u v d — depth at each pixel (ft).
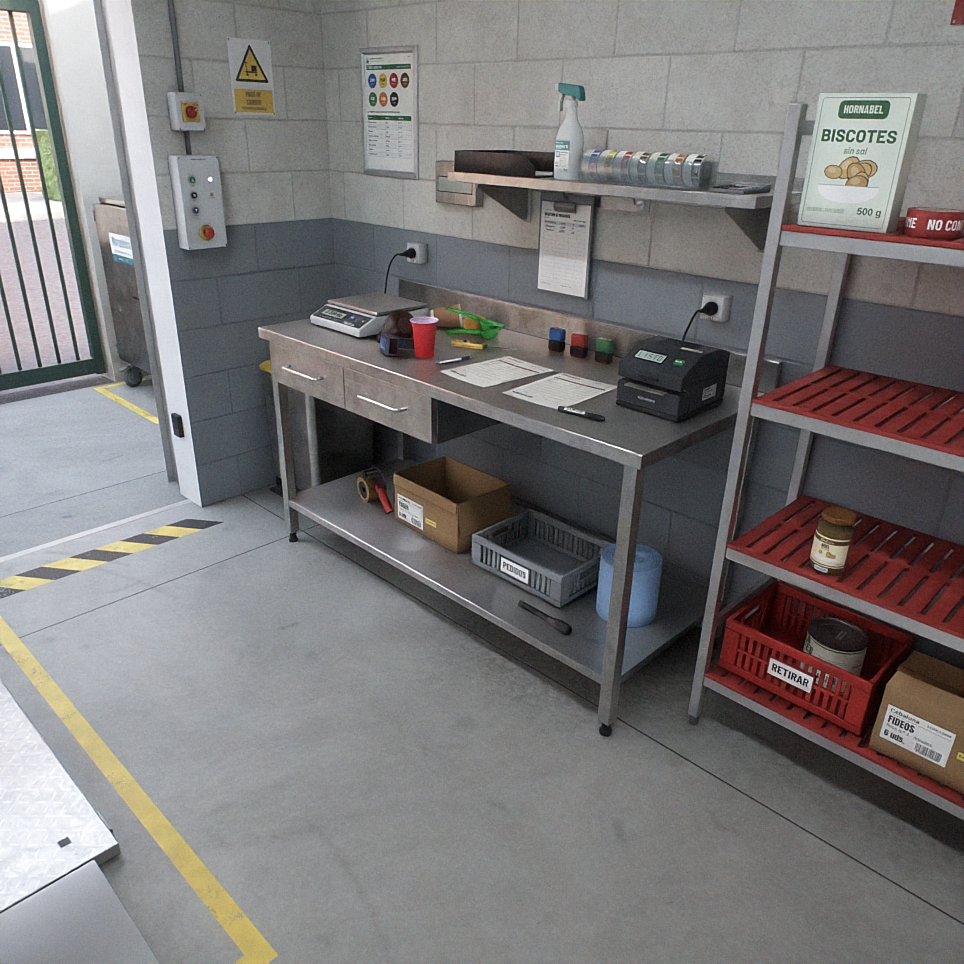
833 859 6.325
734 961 5.531
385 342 8.530
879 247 5.331
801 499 7.677
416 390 7.878
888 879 6.168
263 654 8.569
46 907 5.641
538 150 8.889
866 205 5.392
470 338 9.391
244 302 11.230
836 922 5.822
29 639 8.715
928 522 7.094
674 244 8.053
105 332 16.734
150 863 6.144
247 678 8.196
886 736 6.405
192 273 10.558
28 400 15.923
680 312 8.226
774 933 5.730
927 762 6.230
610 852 6.337
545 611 8.277
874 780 7.108
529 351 8.916
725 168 7.463
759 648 7.108
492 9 8.780
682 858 6.301
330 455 11.385
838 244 5.507
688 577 9.128
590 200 8.501
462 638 8.919
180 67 9.587
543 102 8.662
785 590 7.797
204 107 10.009
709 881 6.114
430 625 9.135
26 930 5.490
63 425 14.697
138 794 6.762
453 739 7.456
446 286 10.546
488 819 6.609
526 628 7.990
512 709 7.857
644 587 7.848
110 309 16.607
